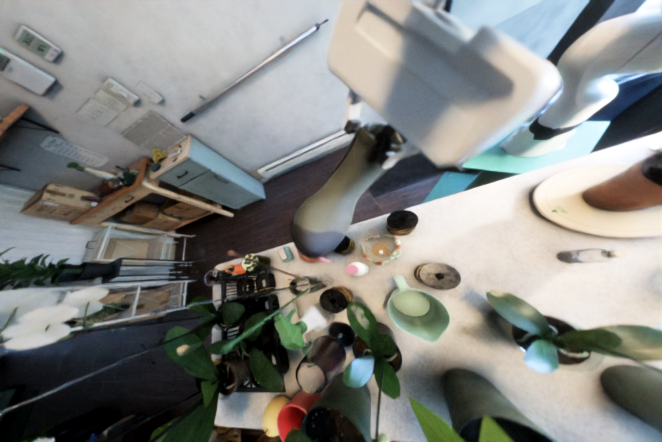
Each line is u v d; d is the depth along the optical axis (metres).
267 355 0.562
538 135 0.562
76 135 1.169
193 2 0.753
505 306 0.302
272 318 0.540
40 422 2.059
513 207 0.455
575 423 0.306
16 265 1.021
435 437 0.233
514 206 0.455
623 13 0.454
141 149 1.357
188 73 0.976
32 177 1.403
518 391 0.343
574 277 0.369
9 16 0.699
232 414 0.541
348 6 0.126
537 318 0.286
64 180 1.490
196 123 1.248
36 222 1.456
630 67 0.365
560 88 0.649
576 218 0.382
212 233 2.104
